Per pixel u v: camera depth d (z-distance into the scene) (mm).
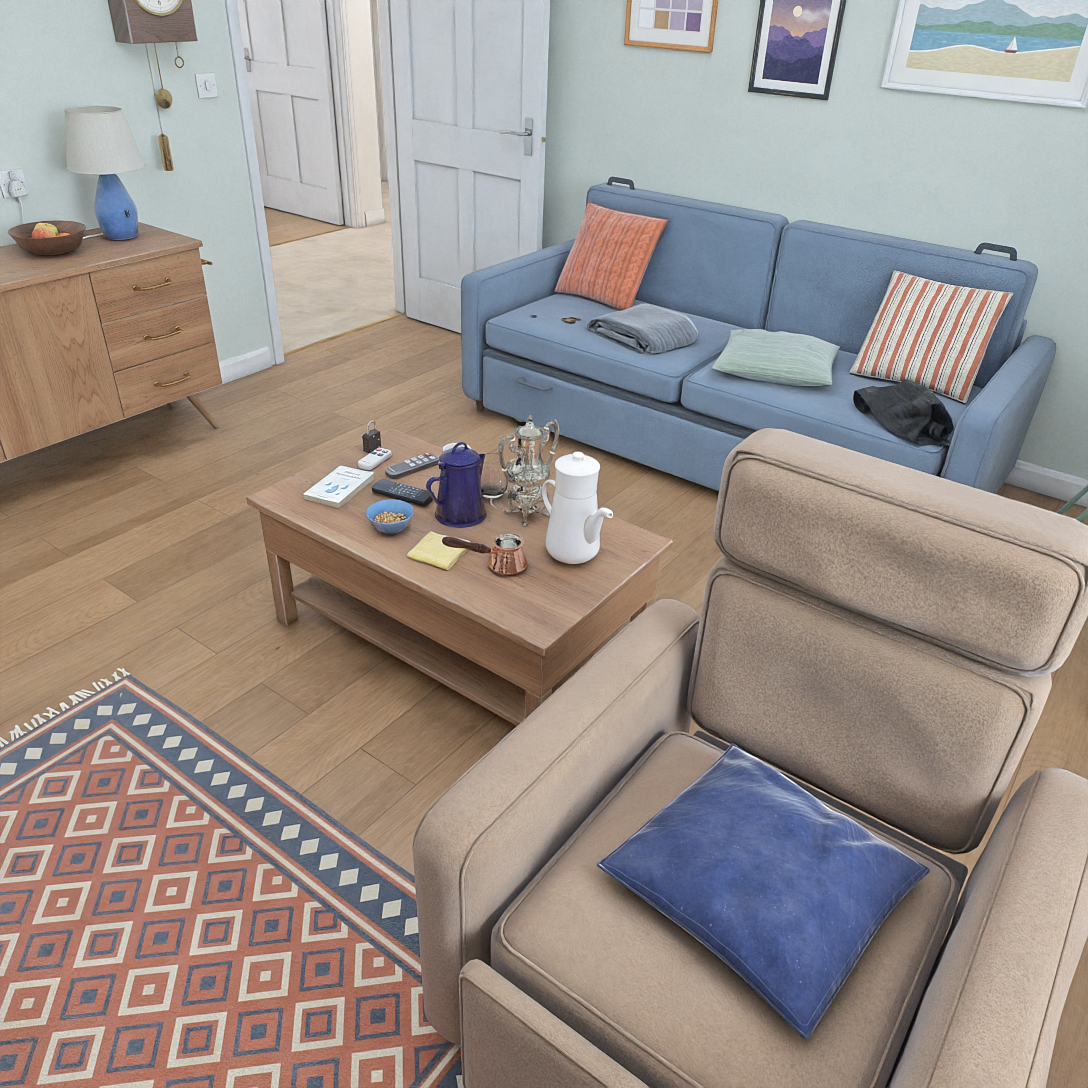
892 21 3063
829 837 1336
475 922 1333
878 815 1525
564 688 1519
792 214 3548
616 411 3344
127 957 1712
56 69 3039
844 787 1530
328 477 2439
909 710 1377
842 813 1520
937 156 3155
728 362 3042
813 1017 1155
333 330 4640
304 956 1727
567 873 1378
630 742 1577
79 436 3540
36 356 2902
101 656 2448
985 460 2626
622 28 3642
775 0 3243
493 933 1321
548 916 1317
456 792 1317
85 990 1655
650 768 1574
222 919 1787
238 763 2133
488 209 4216
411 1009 1646
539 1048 1218
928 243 3162
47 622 2563
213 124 3564
